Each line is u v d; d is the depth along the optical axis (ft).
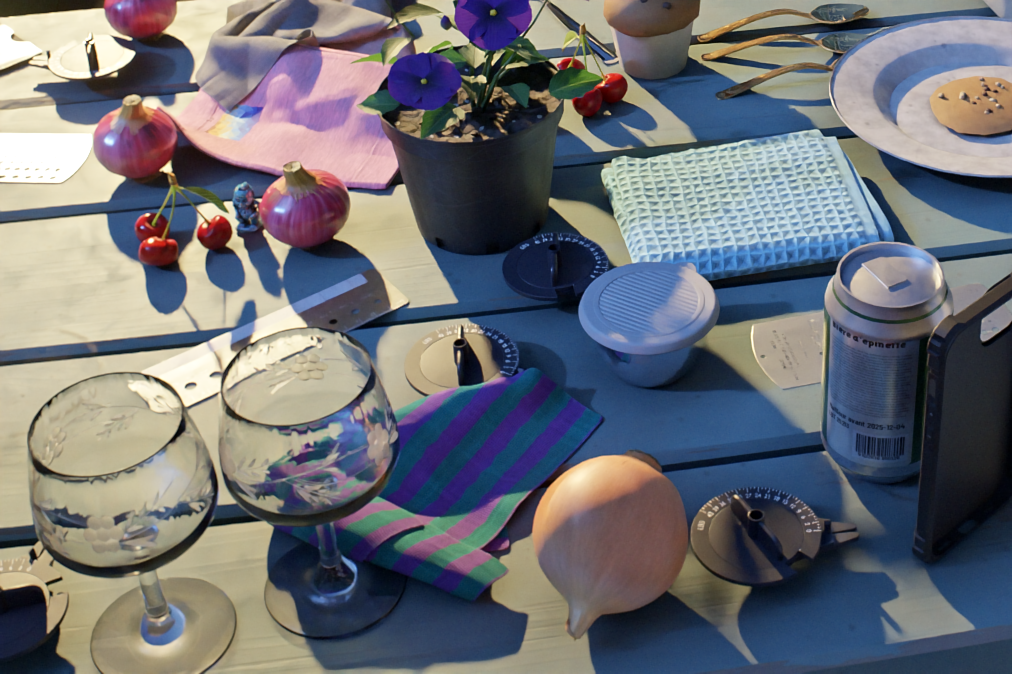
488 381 3.033
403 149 3.335
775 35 4.189
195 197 3.670
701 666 2.539
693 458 2.964
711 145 3.857
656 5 3.993
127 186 3.692
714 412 3.051
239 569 2.705
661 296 3.111
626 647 2.572
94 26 4.347
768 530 2.658
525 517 2.818
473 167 3.323
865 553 2.744
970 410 2.666
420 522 2.738
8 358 3.187
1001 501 2.830
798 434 3.000
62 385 3.102
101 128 3.650
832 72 3.994
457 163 3.314
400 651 2.561
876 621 2.616
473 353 3.102
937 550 2.734
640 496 2.548
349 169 3.731
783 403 3.072
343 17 4.239
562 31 4.315
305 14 4.241
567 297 3.366
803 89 4.057
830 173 3.620
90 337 3.228
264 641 2.573
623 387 3.112
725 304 3.329
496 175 3.350
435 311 3.324
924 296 2.732
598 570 2.501
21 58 4.169
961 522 2.789
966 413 2.660
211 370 3.141
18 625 2.510
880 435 2.801
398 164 3.450
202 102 3.970
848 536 2.726
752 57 4.194
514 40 3.342
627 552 2.503
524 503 2.847
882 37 4.155
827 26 4.349
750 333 3.250
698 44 4.293
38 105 4.027
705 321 3.048
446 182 3.349
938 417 2.545
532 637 2.588
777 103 4.001
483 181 3.349
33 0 6.922
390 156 3.775
